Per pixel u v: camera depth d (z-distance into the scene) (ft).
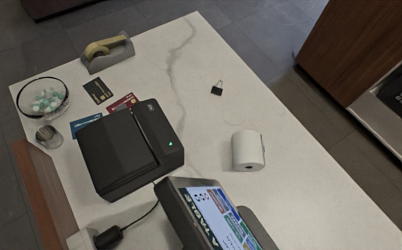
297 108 5.812
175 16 7.139
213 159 1.969
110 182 1.462
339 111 5.817
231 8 7.396
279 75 6.260
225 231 1.063
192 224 0.826
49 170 1.725
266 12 7.371
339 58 5.016
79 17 6.963
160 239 1.684
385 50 4.210
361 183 5.019
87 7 7.170
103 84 2.265
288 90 6.049
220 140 2.049
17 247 4.254
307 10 7.482
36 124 2.053
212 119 2.140
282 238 1.717
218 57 2.478
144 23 6.954
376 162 5.247
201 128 2.095
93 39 6.592
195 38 2.590
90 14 7.038
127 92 2.238
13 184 4.745
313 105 5.869
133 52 2.397
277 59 6.511
